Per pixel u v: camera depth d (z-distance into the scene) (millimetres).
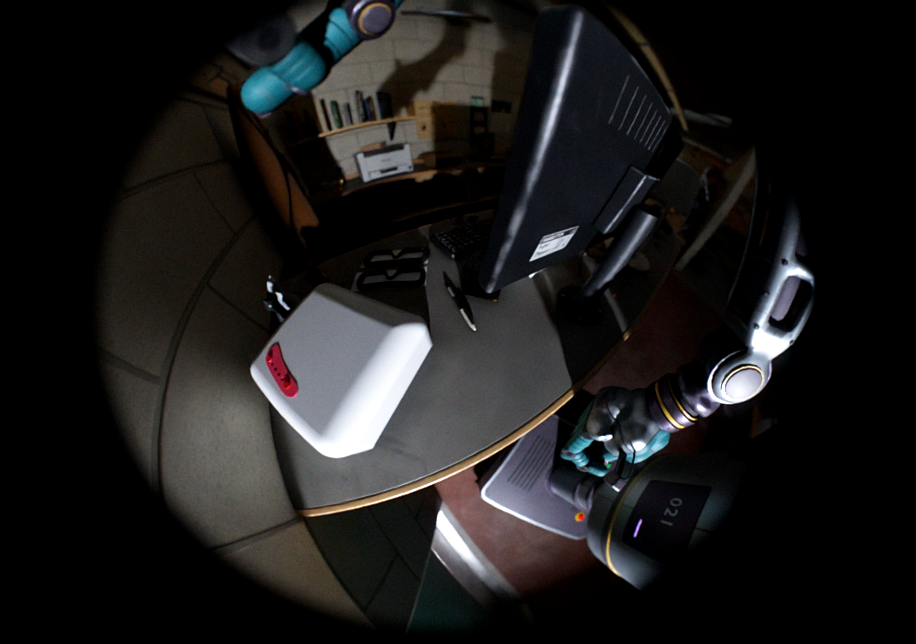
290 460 184
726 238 1177
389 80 810
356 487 173
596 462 208
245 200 355
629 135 85
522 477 557
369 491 172
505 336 332
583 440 203
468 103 1217
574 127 73
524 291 397
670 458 165
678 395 114
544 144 82
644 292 381
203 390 125
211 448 88
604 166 117
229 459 103
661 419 121
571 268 443
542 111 65
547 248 217
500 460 652
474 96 1160
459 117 1326
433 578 202
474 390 274
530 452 628
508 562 360
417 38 528
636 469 208
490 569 338
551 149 86
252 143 256
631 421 158
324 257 1184
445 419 247
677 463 136
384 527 247
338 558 96
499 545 450
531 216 143
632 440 137
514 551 410
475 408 256
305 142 848
